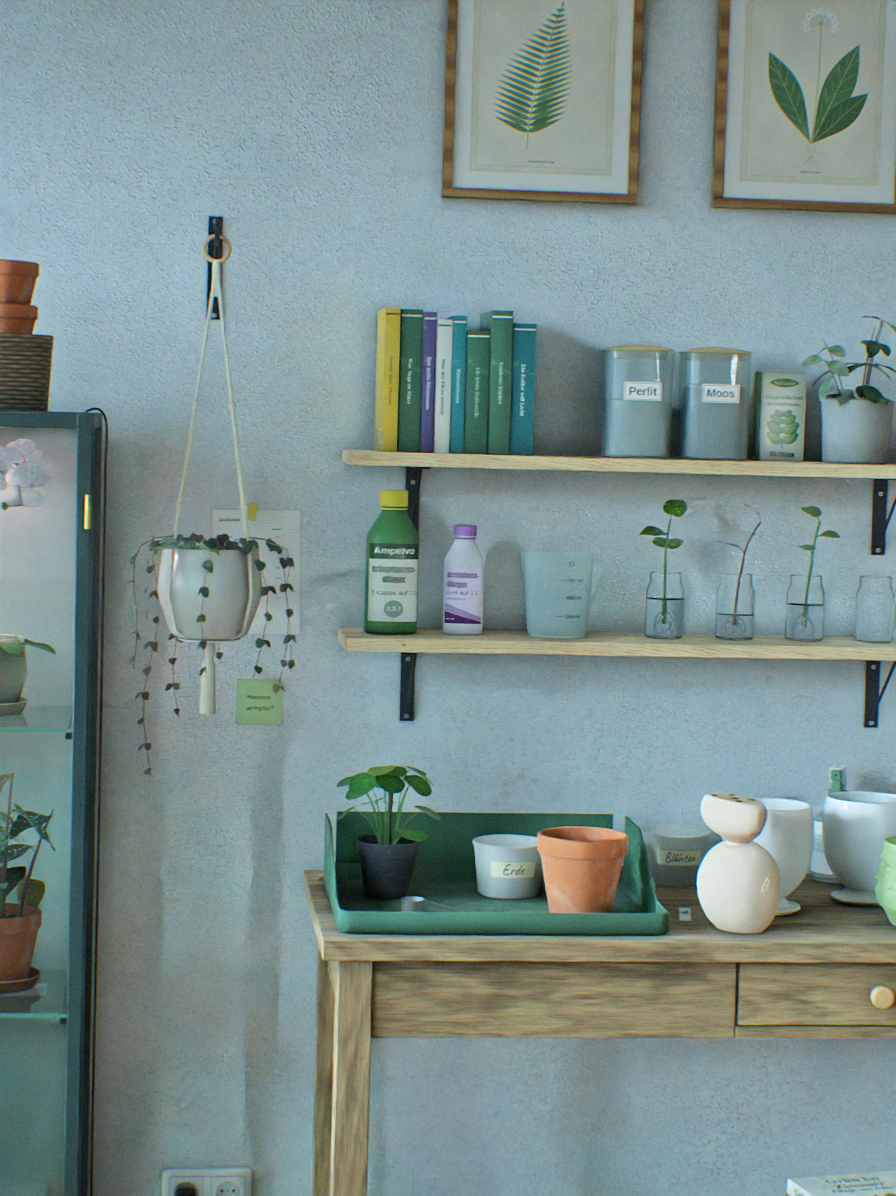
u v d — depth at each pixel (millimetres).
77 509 3645
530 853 3904
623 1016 3679
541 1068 4237
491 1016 3657
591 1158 4259
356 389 4114
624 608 4192
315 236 4087
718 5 4129
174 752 4127
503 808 4195
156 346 4072
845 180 4160
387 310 3935
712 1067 4270
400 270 4107
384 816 4018
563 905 3760
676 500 4085
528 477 4157
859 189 4164
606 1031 3678
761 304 4178
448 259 4114
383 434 3949
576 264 4139
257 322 4088
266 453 4106
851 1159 4310
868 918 3859
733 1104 4280
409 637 3979
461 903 3864
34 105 4022
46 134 4027
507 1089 4233
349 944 3586
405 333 3947
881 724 4257
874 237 4191
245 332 4087
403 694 4157
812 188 4156
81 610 3657
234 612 3847
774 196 4149
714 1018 3695
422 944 3597
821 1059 4291
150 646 3981
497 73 4083
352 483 4125
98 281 4054
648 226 4147
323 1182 4106
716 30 4135
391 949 3593
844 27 4140
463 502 4148
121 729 4114
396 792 3824
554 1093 4243
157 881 4140
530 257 4129
